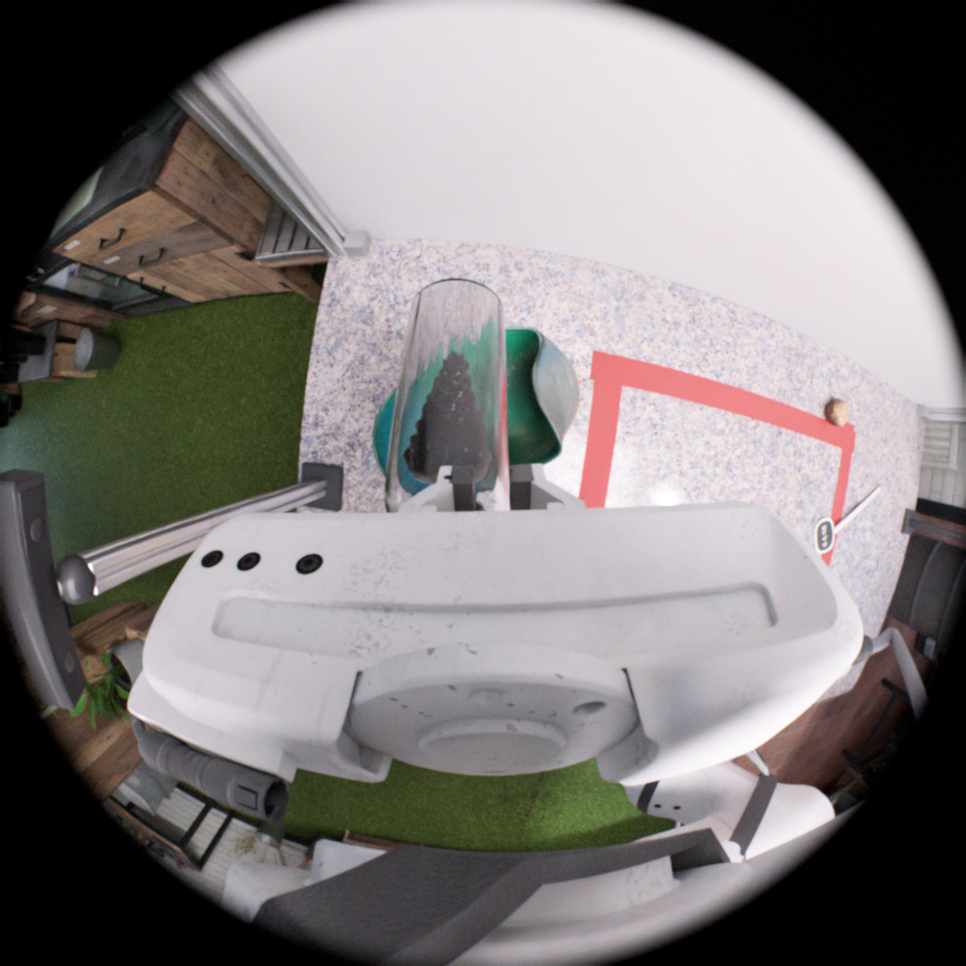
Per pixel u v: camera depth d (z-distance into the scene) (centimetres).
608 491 45.8
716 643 6.2
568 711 5.5
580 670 5.2
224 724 5.5
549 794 150.6
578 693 5.2
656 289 41.9
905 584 113.7
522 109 17.7
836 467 44.4
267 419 127.8
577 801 152.3
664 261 36.9
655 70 10.9
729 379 43.3
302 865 135.9
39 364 87.8
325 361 44.2
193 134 39.2
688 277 39.0
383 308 43.2
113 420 127.9
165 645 6.2
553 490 13.3
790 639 5.1
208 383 126.0
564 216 32.5
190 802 156.9
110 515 135.3
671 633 6.9
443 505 14.0
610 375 43.8
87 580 11.1
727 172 18.2
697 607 7.4
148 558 16.6
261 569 8.8
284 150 21.2
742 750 6.3
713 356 42.9
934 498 64.5
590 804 153.3
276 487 131.0
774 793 17.0
